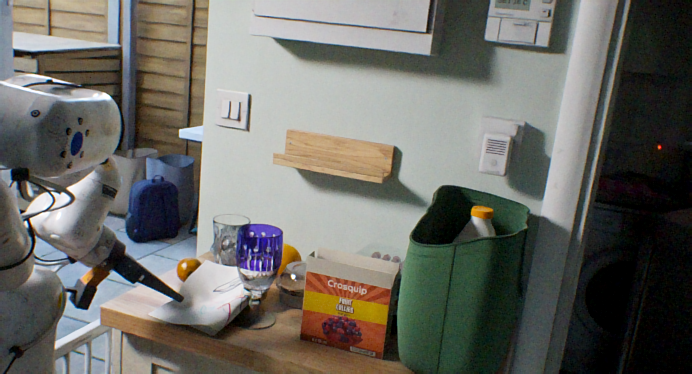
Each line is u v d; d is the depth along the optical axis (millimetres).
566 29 1214
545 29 1203
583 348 2934
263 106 1471
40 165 622
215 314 1138
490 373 1015
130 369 1243
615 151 3198
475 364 991
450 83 1311
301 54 1413
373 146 1379
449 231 1319
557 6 1212
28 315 802
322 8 1273
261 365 1083
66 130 627
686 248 2010
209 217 1583
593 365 2935
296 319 1216
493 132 1266
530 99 1262
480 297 953
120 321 1175
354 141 1392
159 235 4185
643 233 2744
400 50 1242
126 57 4693
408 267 983
